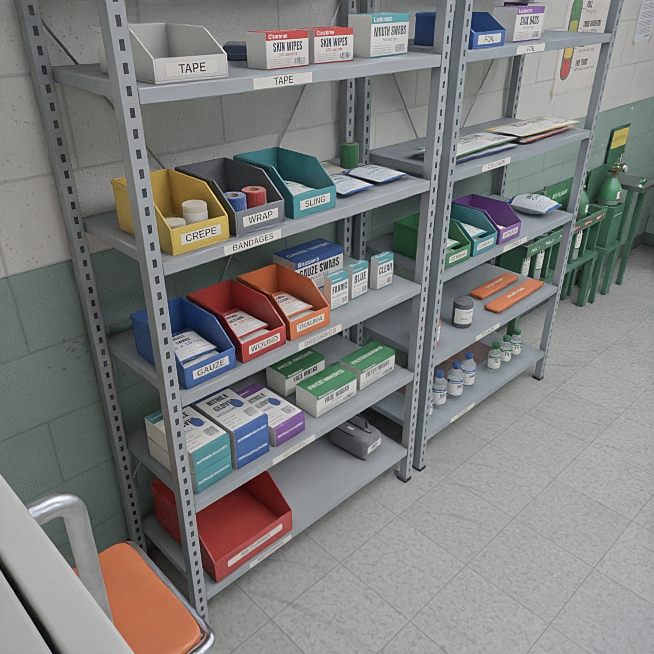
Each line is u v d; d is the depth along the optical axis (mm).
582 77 3198
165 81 1213
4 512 230
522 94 2863
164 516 2009
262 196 1526
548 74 2962
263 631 1921
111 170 1614
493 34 1894
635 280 4196
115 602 1427
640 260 4497
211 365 1555
